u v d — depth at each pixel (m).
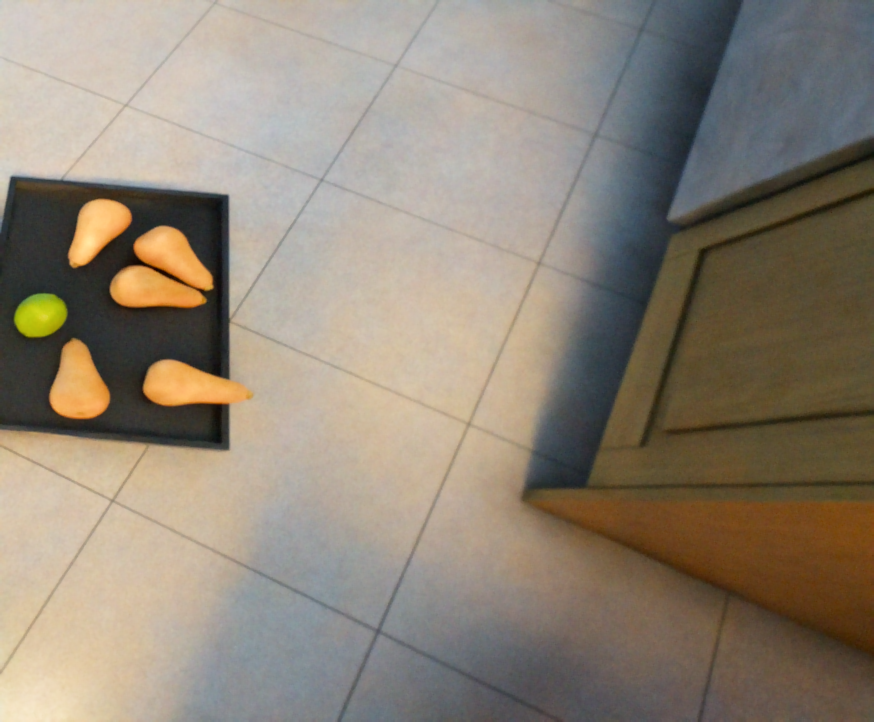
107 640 0.837
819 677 0.841
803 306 0.731
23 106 1.211
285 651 0.837
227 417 0.898
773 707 0.825
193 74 1.256
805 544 0.669
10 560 0.875
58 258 1.024
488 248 1.106
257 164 1.168
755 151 0.918
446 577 0.880
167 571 0.874
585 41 1.323
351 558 0.888
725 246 0.906
